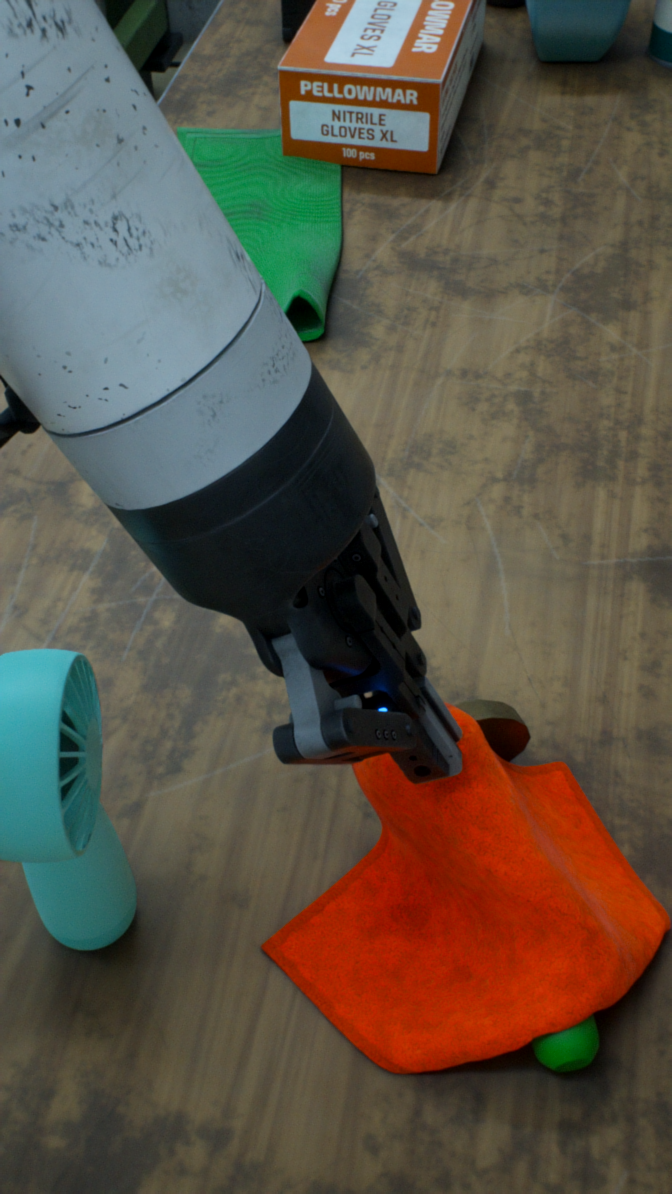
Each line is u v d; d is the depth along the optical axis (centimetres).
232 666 59.3
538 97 98.5
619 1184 43.0
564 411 71.8
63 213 27.5
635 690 57.7
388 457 69.4
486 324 77.8
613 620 60.7
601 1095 45.1
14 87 26.0
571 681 58.2
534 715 56.9
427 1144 44.1
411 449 69.8
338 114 88.6
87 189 27.6
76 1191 43.3
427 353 75.9
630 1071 45.7
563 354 75.5
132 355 29.8
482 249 83.7
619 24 98.5
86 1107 45.2
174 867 51.9
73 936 47.3
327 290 78.2
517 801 46.2
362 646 38.6
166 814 53.7
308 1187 43.2
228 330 30.8
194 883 51.4
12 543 65.4
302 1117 44.8
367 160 90.8
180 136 95.2
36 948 49.6
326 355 76.0
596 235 84.5
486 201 87.9
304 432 33.2
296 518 33.7
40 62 26.2
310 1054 46.4
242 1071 46.0
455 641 60.0
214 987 48.3
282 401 32.5
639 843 52.2
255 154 92.4
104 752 56.0
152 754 55.9
